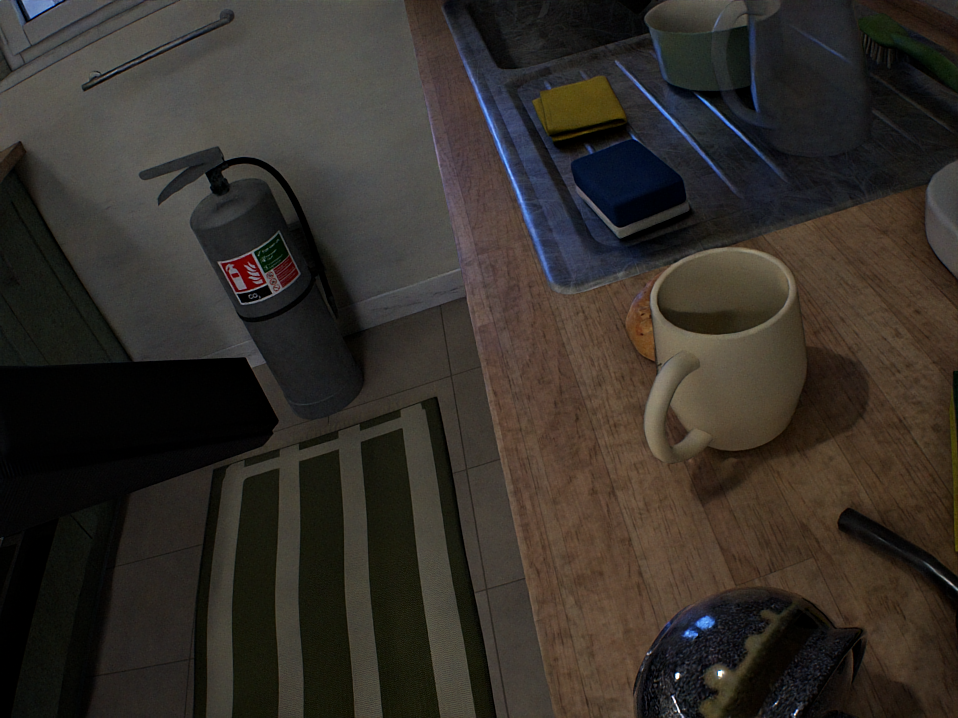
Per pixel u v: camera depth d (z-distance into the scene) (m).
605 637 0.376
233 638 1.587
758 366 0.387
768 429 0.418
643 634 0.370
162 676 1.556
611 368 0.521
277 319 1.879
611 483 0.450
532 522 0.446
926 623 0.320
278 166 1.999
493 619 1.462
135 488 0.078
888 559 0.353
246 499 1.909
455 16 1.269
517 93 0.935
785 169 0.646
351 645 1.498
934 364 0.434
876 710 0.298
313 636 1.539
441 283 2.256
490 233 0.694
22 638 1.338
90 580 1.783
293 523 1.803
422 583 1.569
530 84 0.947
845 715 0.256
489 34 1.366
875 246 0.531
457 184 0.785
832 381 0.452
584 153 0.767
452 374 2.047
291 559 1.718
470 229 0.710
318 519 1.790
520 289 0.618
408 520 1.711
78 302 2.030
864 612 0.337
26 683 1.322
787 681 0.246
